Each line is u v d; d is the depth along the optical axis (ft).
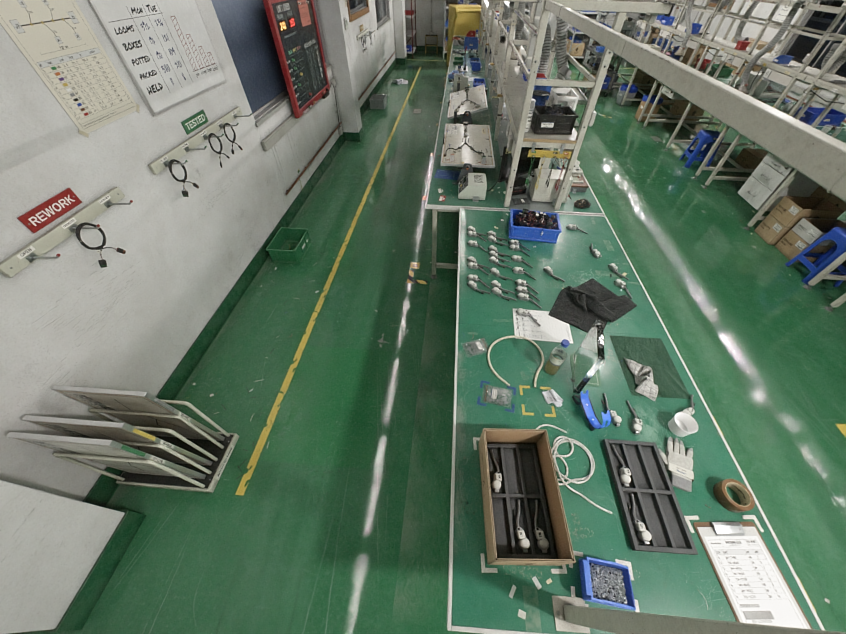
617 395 4.744
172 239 7.098
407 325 8.973
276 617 4.976
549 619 3.114
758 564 3.415
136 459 4.855
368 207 13.107
